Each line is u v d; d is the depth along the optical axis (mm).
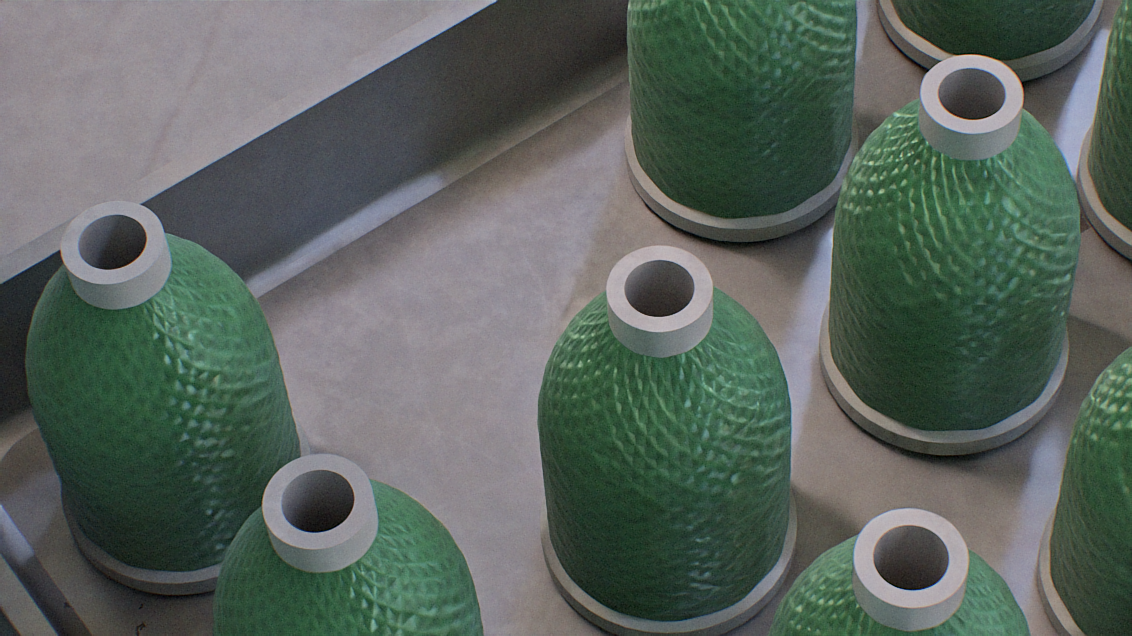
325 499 603
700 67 705
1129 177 726
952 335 672
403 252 764
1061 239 665
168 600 704
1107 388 630
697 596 672
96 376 640
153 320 635
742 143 724
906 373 692
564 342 642
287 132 735
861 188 667
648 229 764
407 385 738
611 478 634
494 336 746
